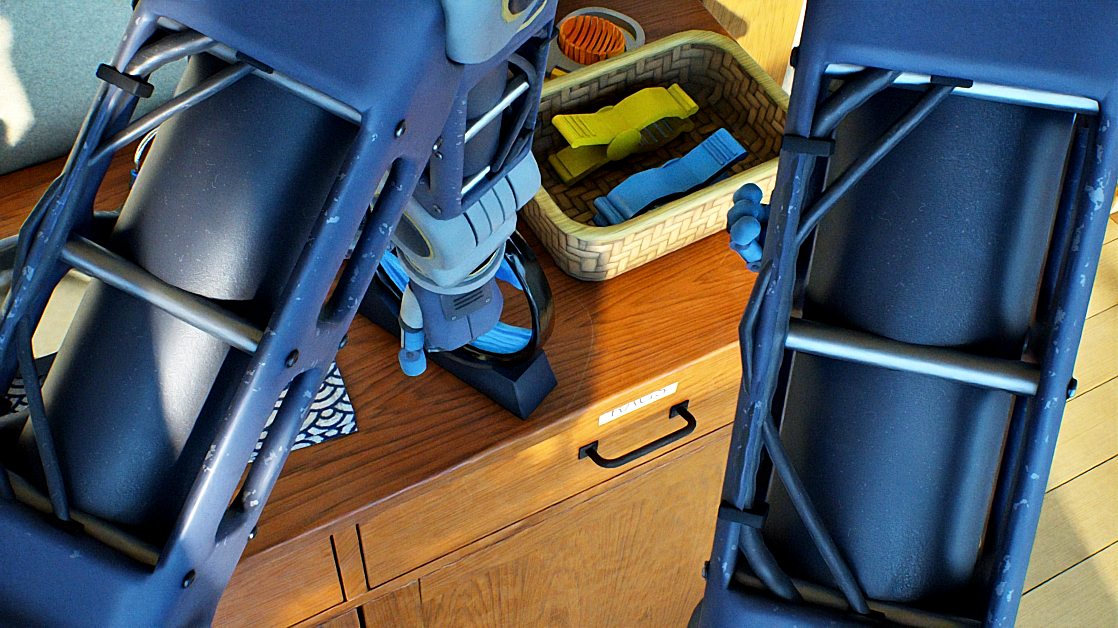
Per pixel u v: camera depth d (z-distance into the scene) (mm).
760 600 320
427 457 915
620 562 1292
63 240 332
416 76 325
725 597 323
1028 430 298
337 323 372
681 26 1216
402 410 938
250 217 335
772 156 1098
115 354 338
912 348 305
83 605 332
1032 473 296
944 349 304
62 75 1020
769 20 1409
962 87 287
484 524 1044
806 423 326
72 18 986
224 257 336
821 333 311
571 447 1017
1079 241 284
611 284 1021
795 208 301
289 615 990
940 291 302
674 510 1258
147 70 327
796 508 317
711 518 1329
